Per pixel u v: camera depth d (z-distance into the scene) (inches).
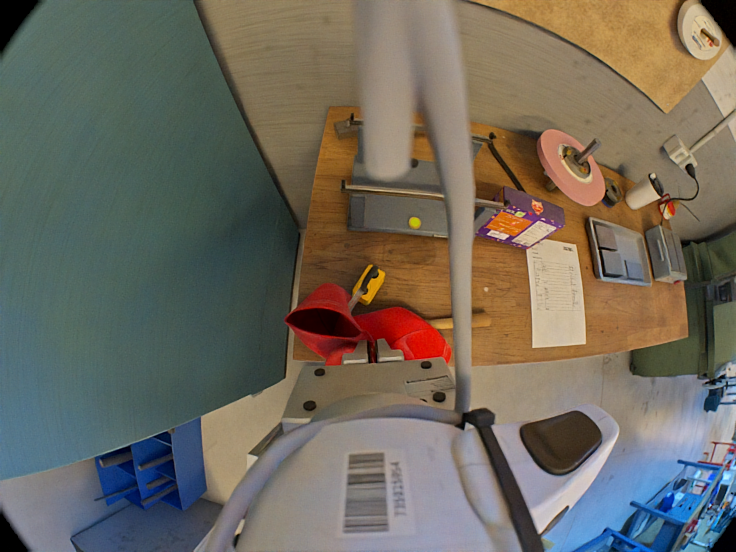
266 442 19.73
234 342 25.05
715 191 13.82
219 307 21.89
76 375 6.26
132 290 10.93
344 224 18.79
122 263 10.01
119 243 9.64
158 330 13.33
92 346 7.64
